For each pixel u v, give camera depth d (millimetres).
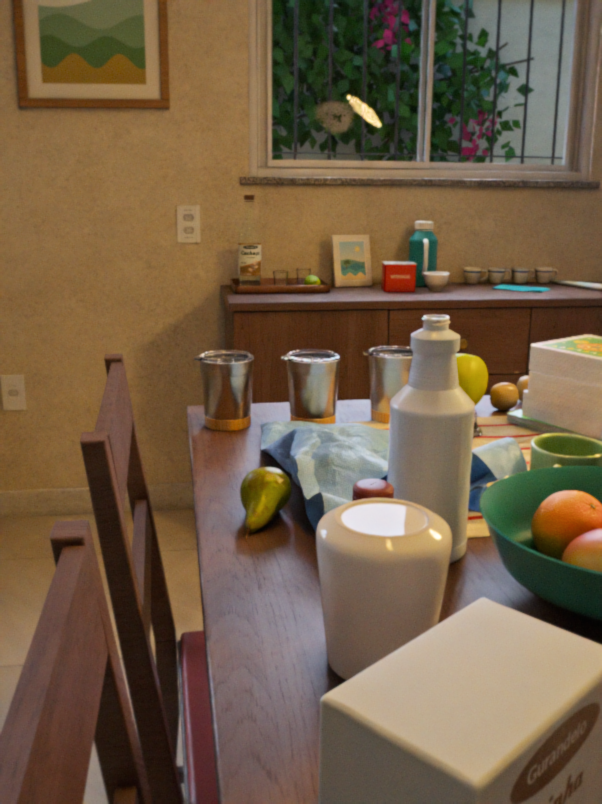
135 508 1164
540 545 799
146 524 1129
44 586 2366
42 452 2806
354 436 1196
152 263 2695
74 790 430
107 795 629
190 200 2661
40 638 452
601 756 345
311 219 2738
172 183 2638
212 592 783
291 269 2772
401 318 2444
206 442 1229
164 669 1280
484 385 1389
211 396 1275
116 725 612
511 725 296
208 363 1260
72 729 447
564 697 312
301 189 2706
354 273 2701
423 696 313
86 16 2457
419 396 804
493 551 873
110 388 995
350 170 2727
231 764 550
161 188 2637
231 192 2674
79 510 2873
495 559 855
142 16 2481
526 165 2847
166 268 2707
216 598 771
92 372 2760
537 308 2502
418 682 322
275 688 634
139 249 2677
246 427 1302
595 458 928
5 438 2773
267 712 605
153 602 1246
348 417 1364
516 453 979
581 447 1001
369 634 616
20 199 2578
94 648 543
